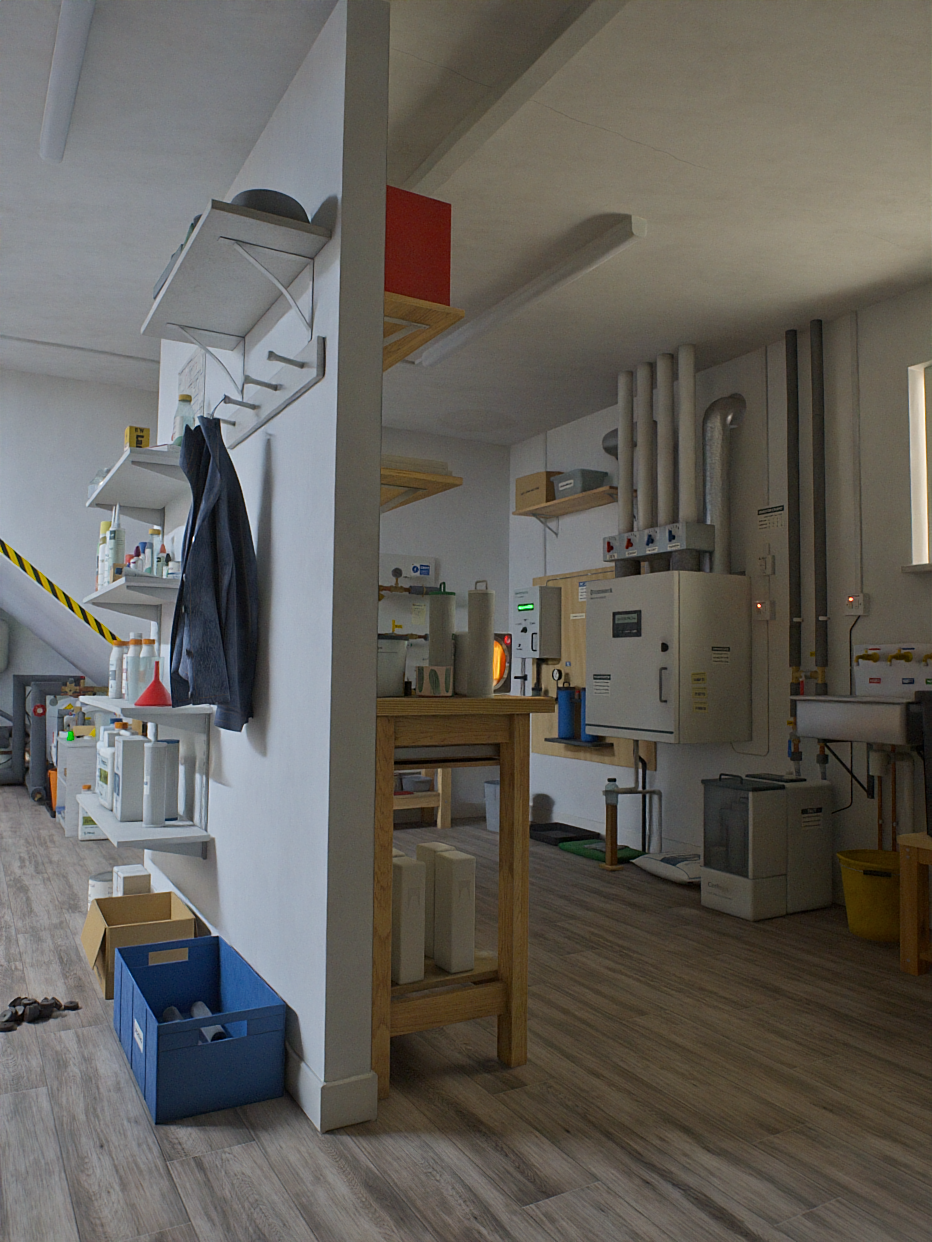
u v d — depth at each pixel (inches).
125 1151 65.77
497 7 77.26
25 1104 72.48
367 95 75.46
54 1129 68.65
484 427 214.22
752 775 141.50
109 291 137.85
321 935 71.24
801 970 108.53
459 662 84.94
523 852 82.67
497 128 91.85
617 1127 70.50
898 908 119.66
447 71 85.90
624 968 109.00
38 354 166.17
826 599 142.94
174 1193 60.56
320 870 71.95
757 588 157.70
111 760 115.94
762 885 130.54
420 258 82.80
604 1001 97.94
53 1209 58.31
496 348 161.27
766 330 150.66
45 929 121.33
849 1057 83.62
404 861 81.50
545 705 83.35
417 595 215.95
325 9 77.69
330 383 74.28
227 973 90.80
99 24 79.52
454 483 81.23
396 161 101.62
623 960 112.05
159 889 127.61
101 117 93.45
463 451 224.81
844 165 100.75
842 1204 60.00
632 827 184.28
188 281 84.06
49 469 177.48
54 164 102.40
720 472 159.25
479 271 129.93
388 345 90.06
